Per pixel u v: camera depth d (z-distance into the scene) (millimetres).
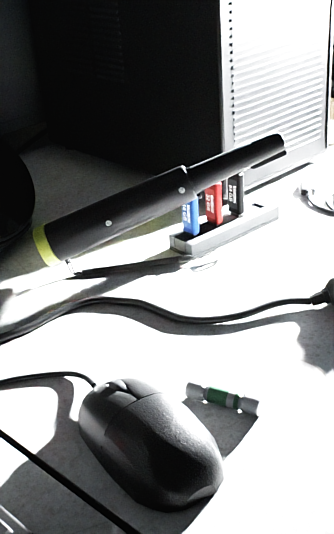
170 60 743
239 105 733
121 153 865
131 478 411
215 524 397
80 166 914
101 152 895
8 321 598
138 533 397
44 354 552
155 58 758
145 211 626
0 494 428
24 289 644
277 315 578
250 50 719
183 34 715
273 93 765
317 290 607
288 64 765
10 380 521
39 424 481
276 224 725
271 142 621
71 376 521
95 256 691
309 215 739
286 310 583
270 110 770
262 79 744
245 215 711
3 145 744
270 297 603
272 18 725
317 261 652
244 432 460
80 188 848
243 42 707
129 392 458
